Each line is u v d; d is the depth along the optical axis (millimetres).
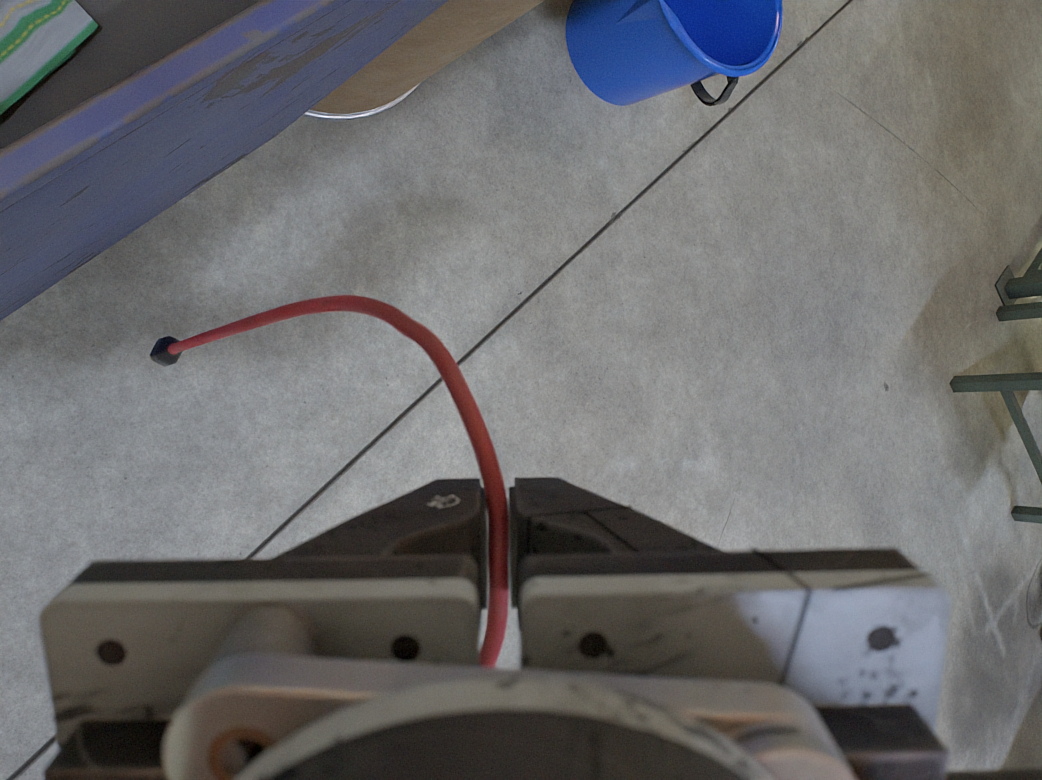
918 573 91
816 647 89
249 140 804
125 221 733
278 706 70
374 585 90
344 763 58
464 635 88
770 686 75
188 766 71
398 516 141
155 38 294
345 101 1224
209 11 304
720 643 89
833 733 87
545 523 137
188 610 87
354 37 501
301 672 72
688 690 74
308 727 65
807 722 71
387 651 88
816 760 67
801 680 90
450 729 58
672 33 1346
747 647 89
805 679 90
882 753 83
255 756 74
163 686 89
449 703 61
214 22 305
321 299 206
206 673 74
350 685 71
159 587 89
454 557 96
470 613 88
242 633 82
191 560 96
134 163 381
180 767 71
